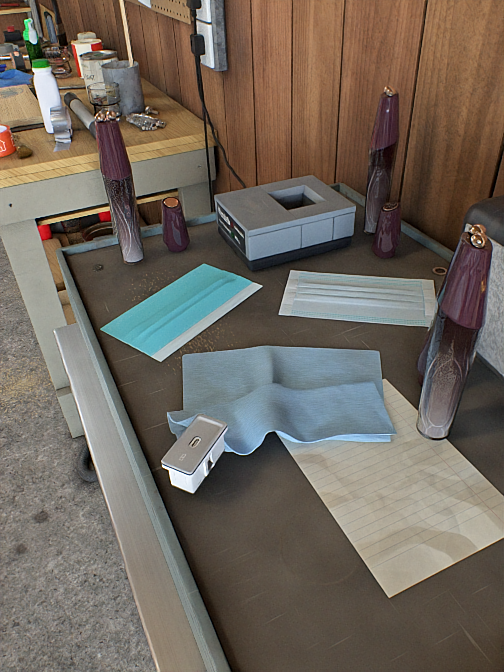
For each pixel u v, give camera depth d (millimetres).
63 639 1291
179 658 418
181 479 414
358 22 774
